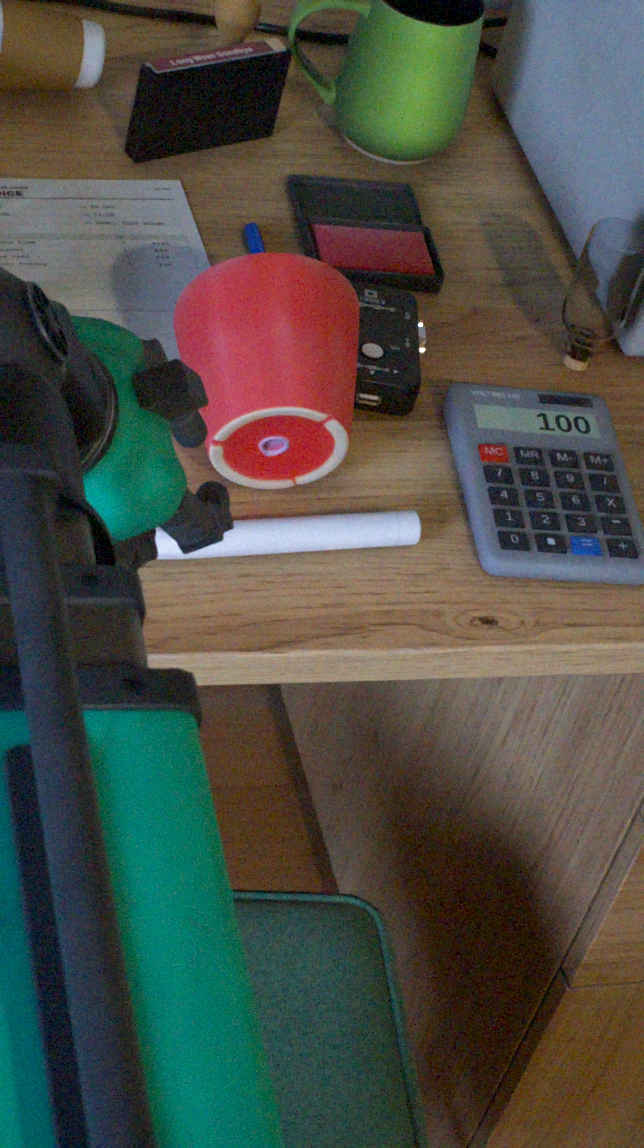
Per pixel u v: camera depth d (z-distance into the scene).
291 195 1.464
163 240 1.404
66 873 0.542
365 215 1.467
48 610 0.600
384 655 1.192
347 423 1.225
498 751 1.634
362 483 1.282
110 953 0.526
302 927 1.376
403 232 1.447
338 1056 1.311
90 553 0.686
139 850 0.587
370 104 1.486
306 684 2.064
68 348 0.784
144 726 0.618
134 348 0.911
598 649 1.230
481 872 1.667
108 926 0.532
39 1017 0.541
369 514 1.236
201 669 1.167
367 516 1.233
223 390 1.212
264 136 1.511
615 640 1.234
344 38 1.620
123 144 1.472
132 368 0.891
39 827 0.581
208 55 1.441
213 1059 0.546
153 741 0.615
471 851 1.685
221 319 1.224
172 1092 0.536
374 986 1.358
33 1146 0.517
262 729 2.140
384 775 1.867
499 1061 1.635
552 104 1.505
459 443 1.304
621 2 1.401
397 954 1.840
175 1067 0.542
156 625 1.168
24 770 0.594
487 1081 1.657
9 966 0.552
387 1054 1.325
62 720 0.574
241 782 2.088
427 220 1.484
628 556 1.265
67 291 1.346
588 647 1.228
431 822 1.764
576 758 1.506
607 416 1.344
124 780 0.603
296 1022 1.323
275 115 1.503
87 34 1.471
